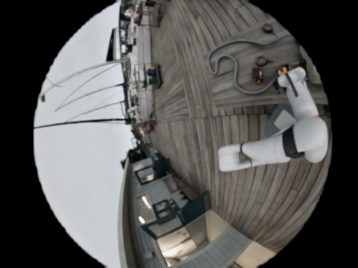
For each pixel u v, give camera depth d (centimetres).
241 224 128.7
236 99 48.7
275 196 73.3
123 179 409.1
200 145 205.5
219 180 176.4
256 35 18.7
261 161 18.3
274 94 27.7
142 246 125.8
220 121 137.6
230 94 51.1
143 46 295.0
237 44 30.6
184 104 213.3
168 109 309.0
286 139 11.0
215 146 163.4
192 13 74.6
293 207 39.4
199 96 160.7
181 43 140.4
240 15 33.2
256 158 19.6
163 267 69.8
